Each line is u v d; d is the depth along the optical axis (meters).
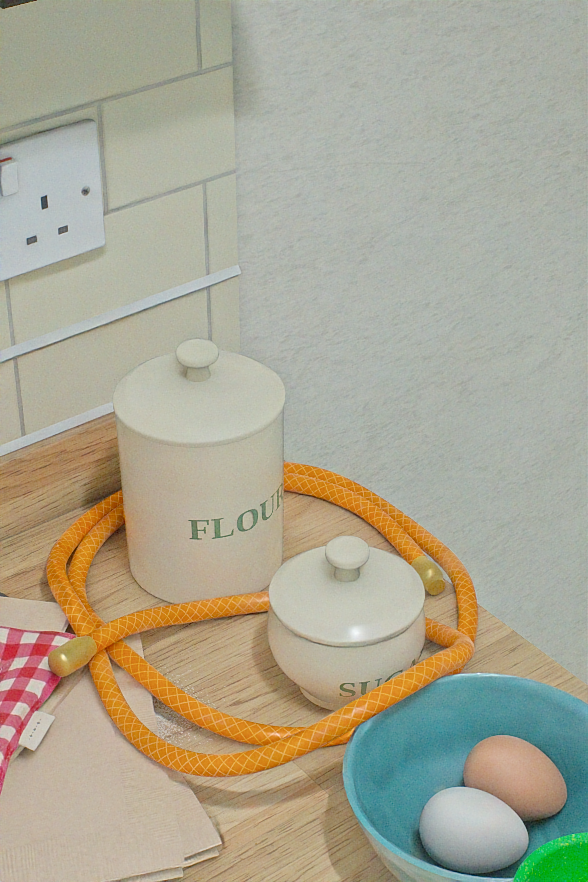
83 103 1.071
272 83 1.168
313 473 1.218
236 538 1.089
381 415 1.389
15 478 1.157
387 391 1.380
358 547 1.003
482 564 1.565
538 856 0.806
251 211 1.207
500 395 1.472
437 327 1.383
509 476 1.531
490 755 0.933
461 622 1.085
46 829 0.943
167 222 1.154
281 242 1.238
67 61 1.051
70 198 1.085
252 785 0.988
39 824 0.947
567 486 1.593
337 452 1.376
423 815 0.913
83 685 1.036
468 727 0.975
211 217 1.175
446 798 0.908
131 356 1.187
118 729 1.004
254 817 0.968
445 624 1.102
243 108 1.162
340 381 1.341
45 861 0.925
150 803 0.953
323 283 1.282
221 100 1.136
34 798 0.963
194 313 1.205
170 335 1.200
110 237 1.130
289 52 1.165
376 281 1.316
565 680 1.058
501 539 1.566
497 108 1.313
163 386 1.070
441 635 1.051
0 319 1.105
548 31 1.310
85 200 1.093
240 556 1.098
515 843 0.900
